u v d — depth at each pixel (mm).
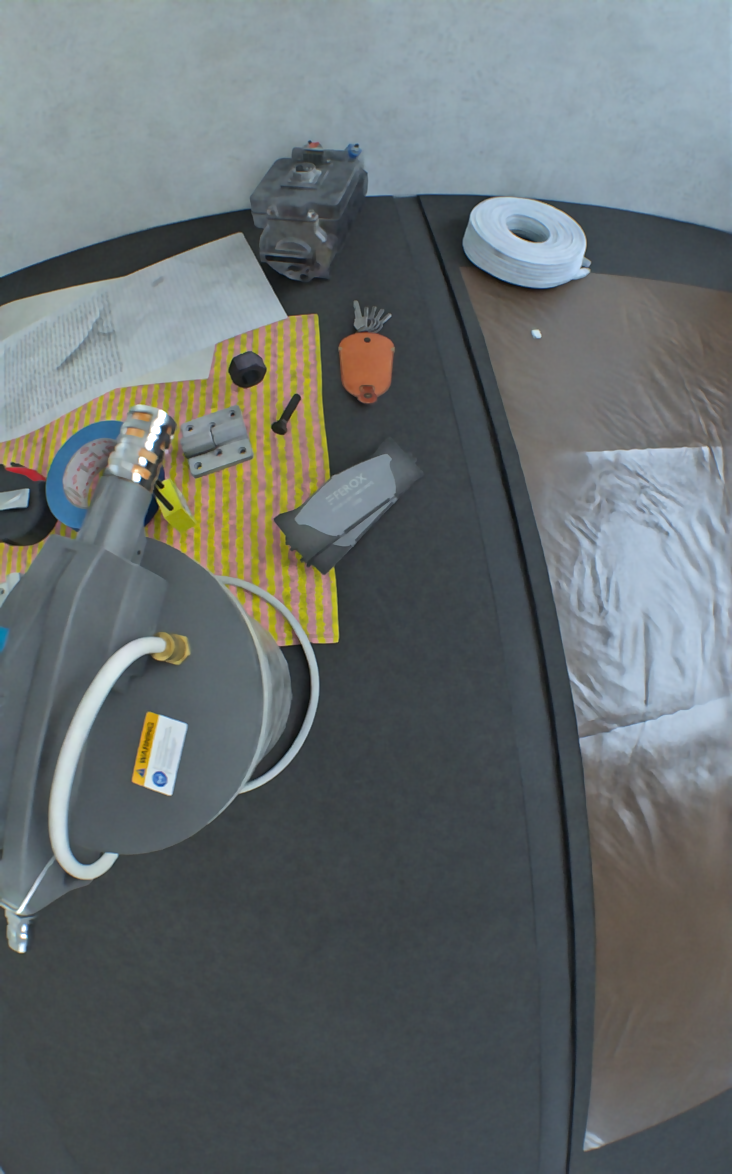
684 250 631
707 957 362
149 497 233
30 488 454
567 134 513
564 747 436
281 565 479
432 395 534
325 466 506
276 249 511
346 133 517
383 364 538
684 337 571
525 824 418
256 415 523
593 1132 296
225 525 489
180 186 559
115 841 226
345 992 371
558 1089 330
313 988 372
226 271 589
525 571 490
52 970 362
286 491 499
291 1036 355
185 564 262
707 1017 337
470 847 413
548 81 427
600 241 621
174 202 584
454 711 447
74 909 386
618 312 577
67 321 574
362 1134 313
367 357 538
